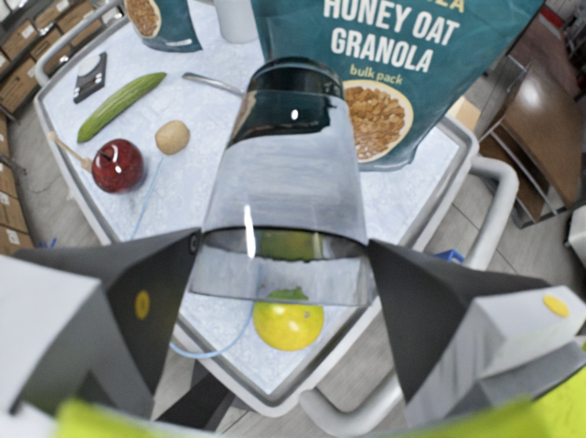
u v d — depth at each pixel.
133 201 0.318
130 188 0.290
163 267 0.062
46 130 0.334
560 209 0.908
